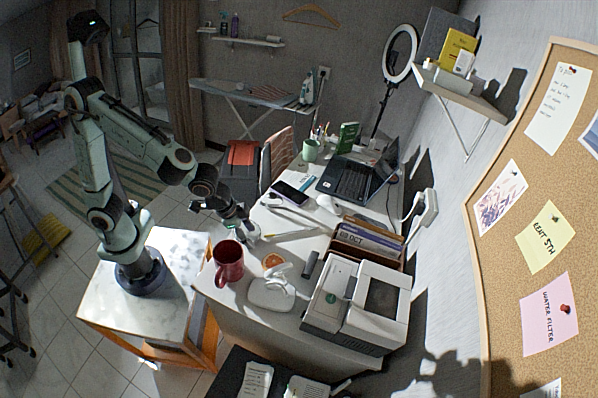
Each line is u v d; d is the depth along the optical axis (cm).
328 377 76.1
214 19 155.2
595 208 13.9
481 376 21.6
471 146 54.6
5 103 163.1
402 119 159.9
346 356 51.6
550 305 16.7
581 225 15.7
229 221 44.9
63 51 206.5
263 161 107.1
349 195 96.4
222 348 108.2
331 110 175.6
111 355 87.7
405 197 115.7
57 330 82.6
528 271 22.8
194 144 227.2
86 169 35.1
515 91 37.0
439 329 40.2
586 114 15.9
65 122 248.4
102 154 36.6
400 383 43.3
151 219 60.8
